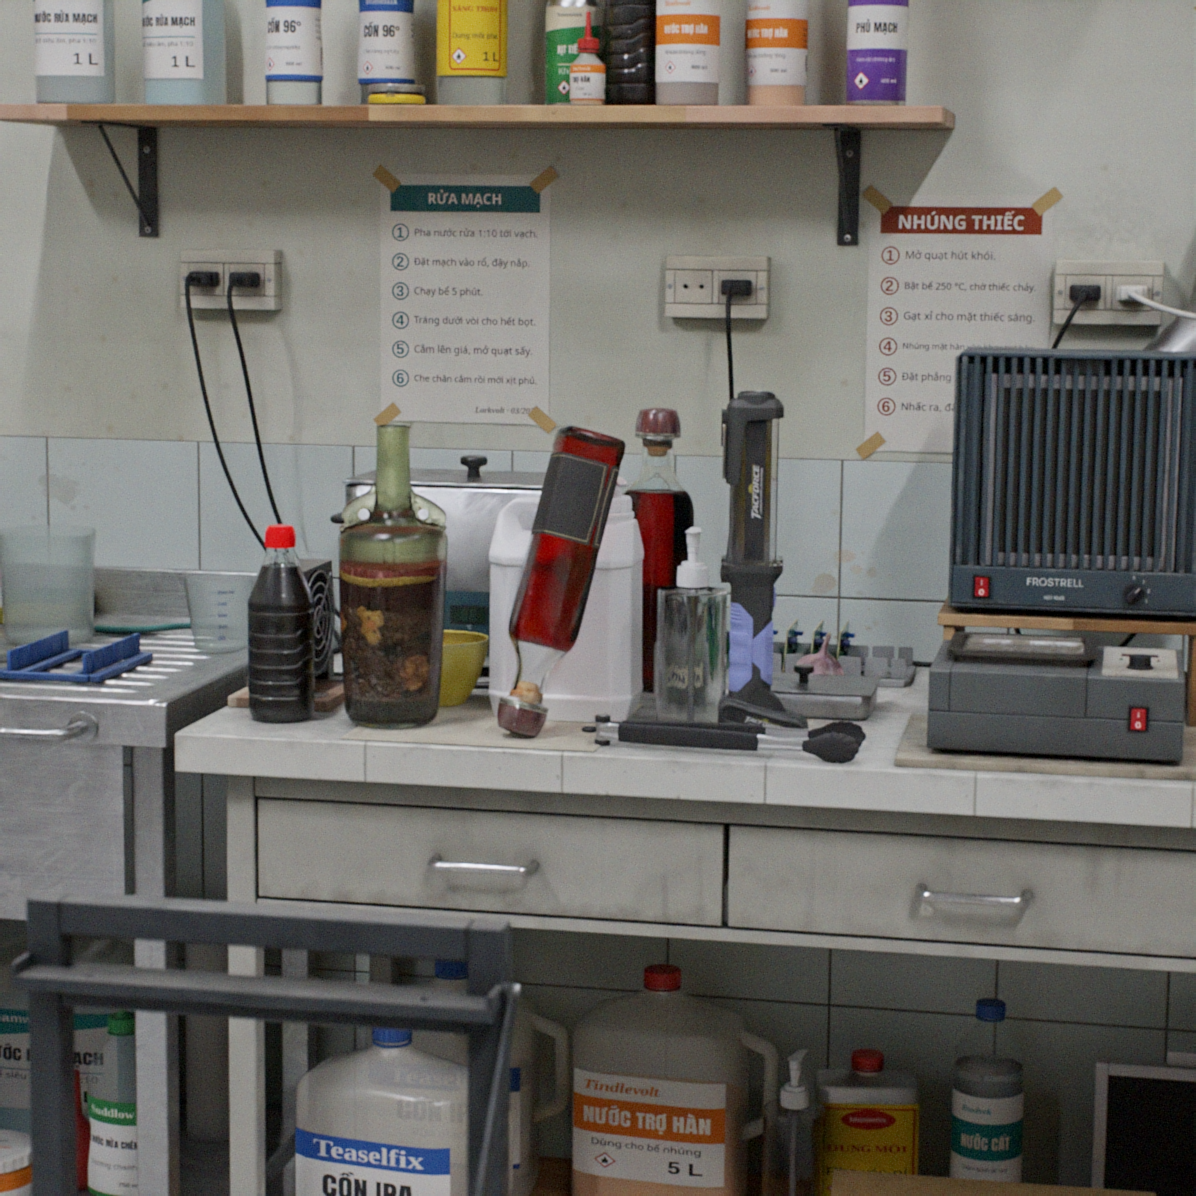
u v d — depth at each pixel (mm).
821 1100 2988
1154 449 2657
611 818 2565
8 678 2809
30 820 2713
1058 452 2665
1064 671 2474
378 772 2562
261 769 2586
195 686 2748
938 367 3008
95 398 3225
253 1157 2691
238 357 3180
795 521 3067
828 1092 2983
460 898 2607
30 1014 1588
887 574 3053
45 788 2705
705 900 2556
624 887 2571
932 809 2455
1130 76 2921
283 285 3155
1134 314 2926
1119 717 2446
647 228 3056
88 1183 2902
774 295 3036
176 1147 2777
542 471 3121
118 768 2685
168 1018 2737
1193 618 2701
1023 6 2934
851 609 3068
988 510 2698
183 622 3190
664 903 2565
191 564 3228
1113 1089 2957
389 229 3117
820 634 2988
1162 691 2435
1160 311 2921
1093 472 2672
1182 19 2901
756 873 2542
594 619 2649
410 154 3101
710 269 3016
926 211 2986
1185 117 2915
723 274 3013
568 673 2662
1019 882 2490
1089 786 2421
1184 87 2911
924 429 3021
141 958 2727
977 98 2958
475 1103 1537
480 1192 1464
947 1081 3125
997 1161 2945
